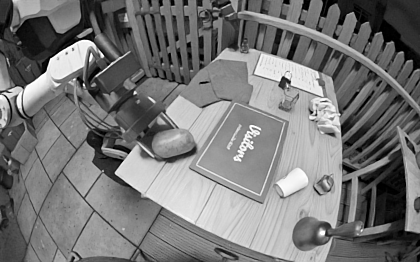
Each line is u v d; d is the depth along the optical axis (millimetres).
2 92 105
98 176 1034
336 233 164
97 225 811
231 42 742
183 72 1457
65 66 192
